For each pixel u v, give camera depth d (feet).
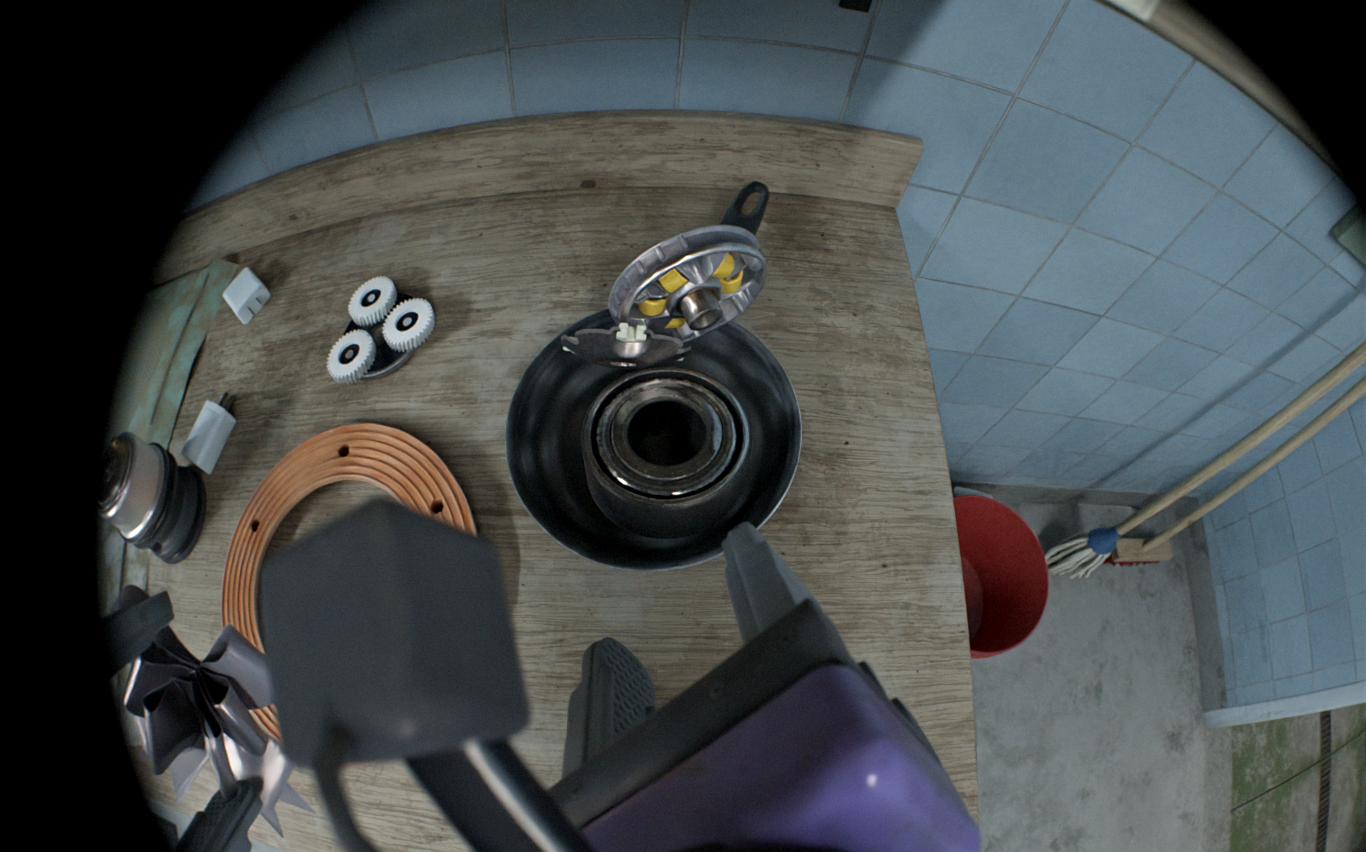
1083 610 4.774
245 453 1.260
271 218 1.350
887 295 1.715
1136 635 4.805
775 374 1.441
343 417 1.347
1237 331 2.408
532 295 1.533
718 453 1.322
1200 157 1.420
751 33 1.218
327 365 1.291
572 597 1.334
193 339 1.279
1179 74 1.105
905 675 1.406
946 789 0.355
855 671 0.387
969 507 3.994
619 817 0.370
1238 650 4.323
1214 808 4.466
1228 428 3.522
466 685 0.174
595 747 0.529
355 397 1.368
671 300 1.230
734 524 1.386
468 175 1.505
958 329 2.656
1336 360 2.439
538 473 1.350
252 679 0.509
